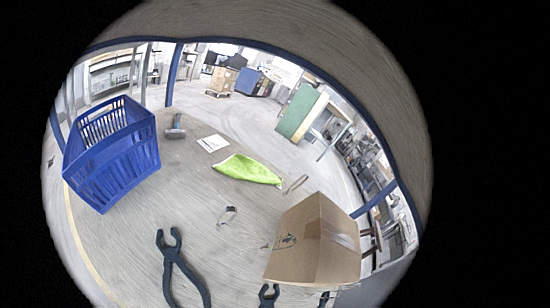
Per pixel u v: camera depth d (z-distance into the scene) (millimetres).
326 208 255
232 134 1110
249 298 193
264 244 333
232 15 89
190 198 353
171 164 406
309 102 1165
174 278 180
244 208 402
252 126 1431
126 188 248
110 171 258
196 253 252
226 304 167
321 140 1421
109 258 109
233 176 465
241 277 240
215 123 1149
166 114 619
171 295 139
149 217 259
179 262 204
